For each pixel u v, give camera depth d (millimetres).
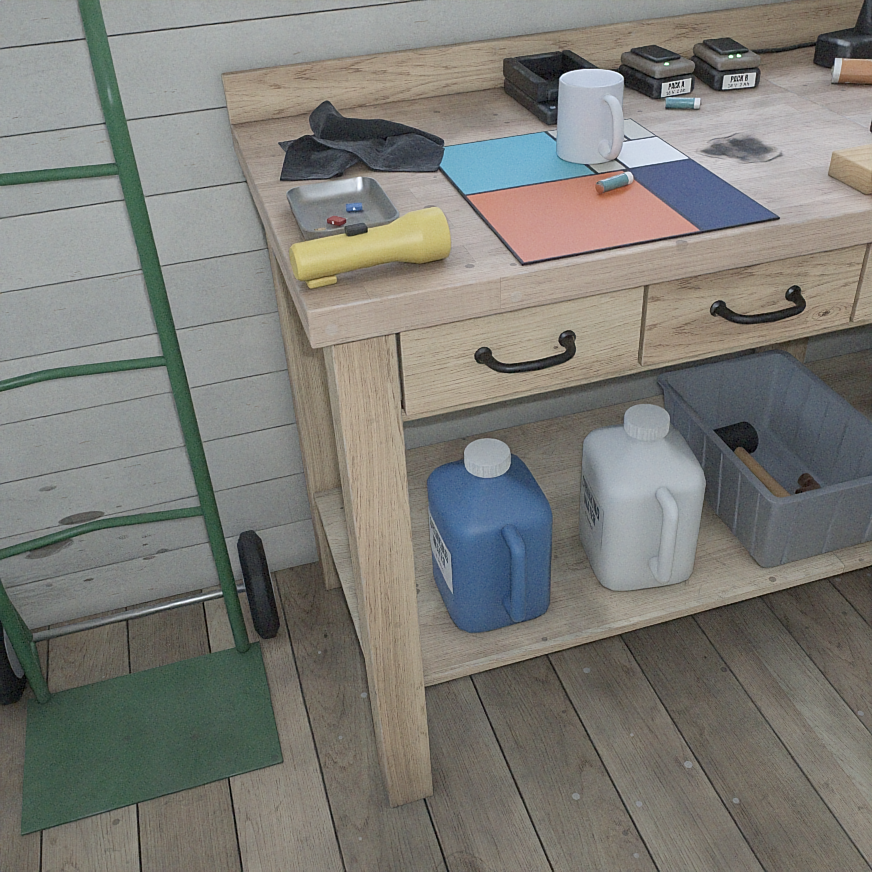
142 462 1707
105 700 1686
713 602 1490
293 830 1477
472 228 1078
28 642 1679
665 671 1693
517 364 1038
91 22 1148
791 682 1661
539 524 1362
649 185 1148
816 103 1373
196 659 1752
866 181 1097
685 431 1676
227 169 1464
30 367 1547
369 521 1159
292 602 1869
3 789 1559
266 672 1731
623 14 1511
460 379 1076
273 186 1207
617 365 1131
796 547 1522
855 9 1603
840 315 1192
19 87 1319
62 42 1305
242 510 1830
